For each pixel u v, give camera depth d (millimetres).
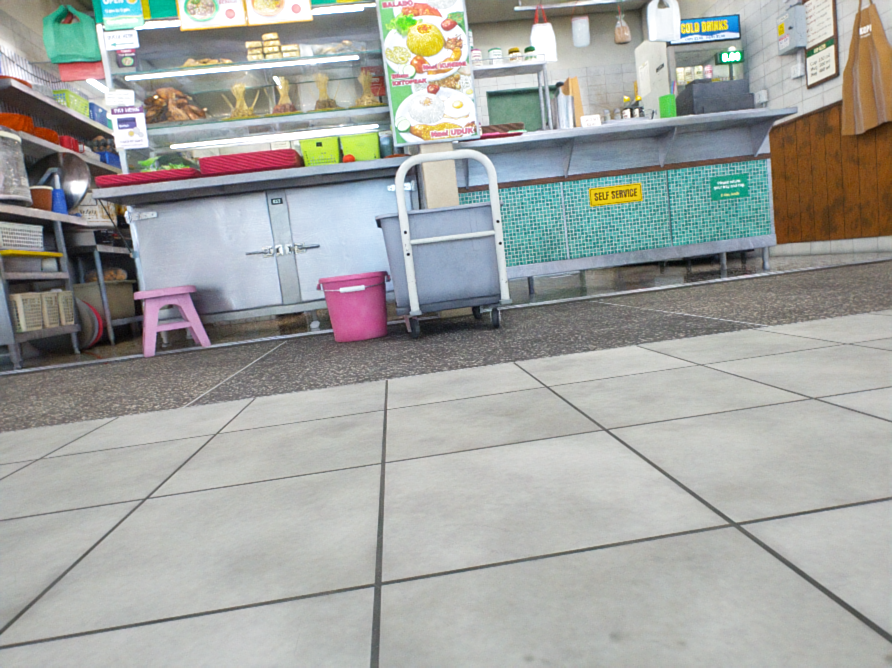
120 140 3022
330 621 423
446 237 2019
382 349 1916
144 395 1567
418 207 3166
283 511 640
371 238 3110
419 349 1807
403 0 2607
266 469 796
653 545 473
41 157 3867
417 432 887
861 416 717
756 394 867
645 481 602
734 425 741
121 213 4356
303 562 518
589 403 932
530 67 3166
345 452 830
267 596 468
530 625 390
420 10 2619
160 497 736
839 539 448
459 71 2661
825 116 3975
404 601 437
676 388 959
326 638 403
